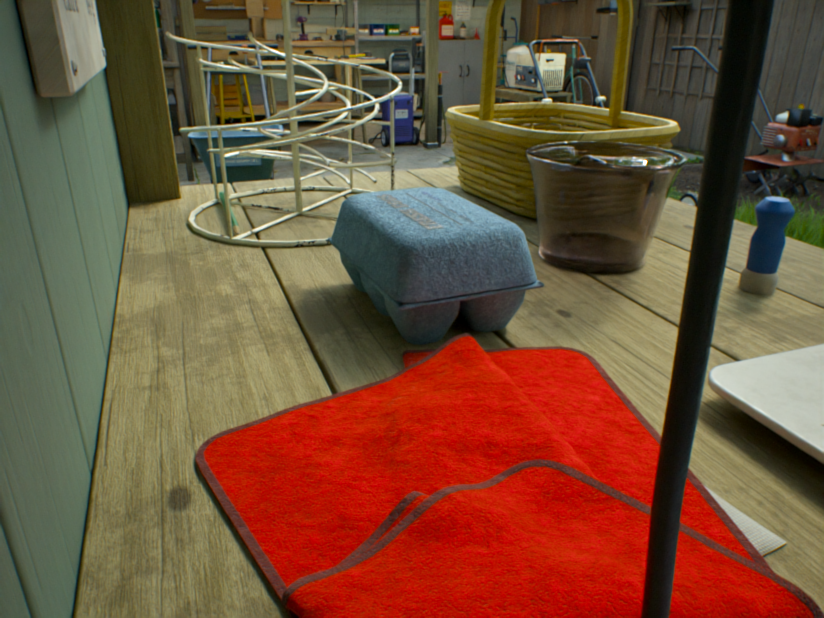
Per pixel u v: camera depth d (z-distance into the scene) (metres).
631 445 0.316
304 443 0.316
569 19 7.267
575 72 7.295
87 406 0.321
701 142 5.768
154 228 0.666
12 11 0.280
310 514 0.272
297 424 0.332
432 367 0.375
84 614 0.229
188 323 0.453
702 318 0.121
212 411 0.350
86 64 0.374
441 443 0.305
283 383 0.377
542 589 0.208
